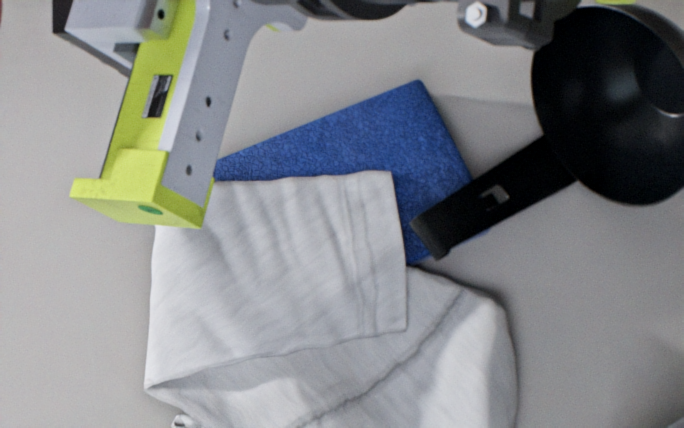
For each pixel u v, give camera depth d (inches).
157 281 24.00
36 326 24.48
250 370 23.78
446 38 25.31
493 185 24.04
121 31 17.99
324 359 23.80
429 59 25.24
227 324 23.62
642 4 25.38
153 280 24.13
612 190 24.28
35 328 24.47
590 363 24.12
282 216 24.02
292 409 23.60
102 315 24.48
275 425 23.65
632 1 16.03
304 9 17.14
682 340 24.16
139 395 24.21
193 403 23.83
